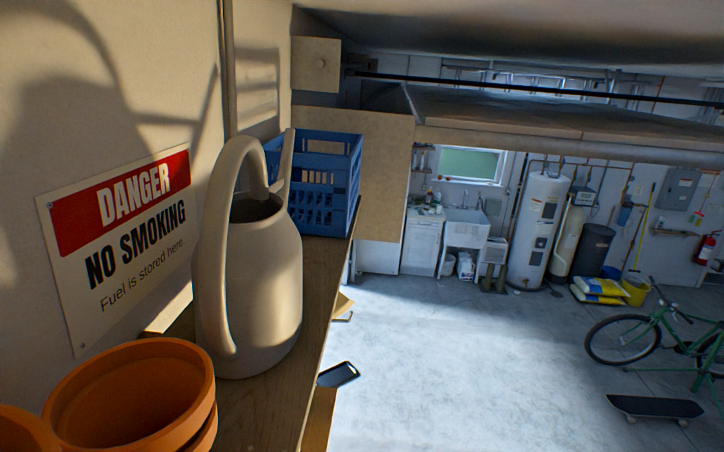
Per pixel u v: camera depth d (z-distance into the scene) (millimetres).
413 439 2870
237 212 589
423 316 4309
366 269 5037
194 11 620
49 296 397
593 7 840
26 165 356
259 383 493
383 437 2866
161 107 557
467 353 3798
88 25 411
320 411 1374
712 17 839
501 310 4541
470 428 2998
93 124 432
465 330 4134
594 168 4971
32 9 347
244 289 450
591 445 2942
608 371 3717
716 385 3655
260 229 473
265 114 1026
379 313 4297
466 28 1438
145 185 535
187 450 299
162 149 570
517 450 2854
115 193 476
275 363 519
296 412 457
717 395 3535
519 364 3710
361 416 3022
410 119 1263
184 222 652
